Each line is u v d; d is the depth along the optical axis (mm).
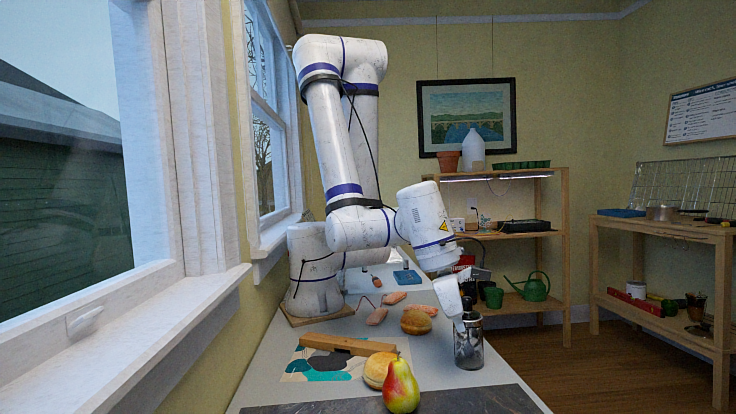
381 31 2522
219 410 678
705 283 2109
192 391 569
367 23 2500
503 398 679
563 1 2591
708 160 2052
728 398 1675
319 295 1128
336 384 760
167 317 479
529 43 2596
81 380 326
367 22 2496
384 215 879
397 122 2574
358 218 852
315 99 982
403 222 826
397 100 2563
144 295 555
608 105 2667
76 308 415
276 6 1408
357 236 841
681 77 2184
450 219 2513
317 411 669
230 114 855
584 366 2127
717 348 1675
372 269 1742
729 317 1646
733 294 1959
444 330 1001
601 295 2465
